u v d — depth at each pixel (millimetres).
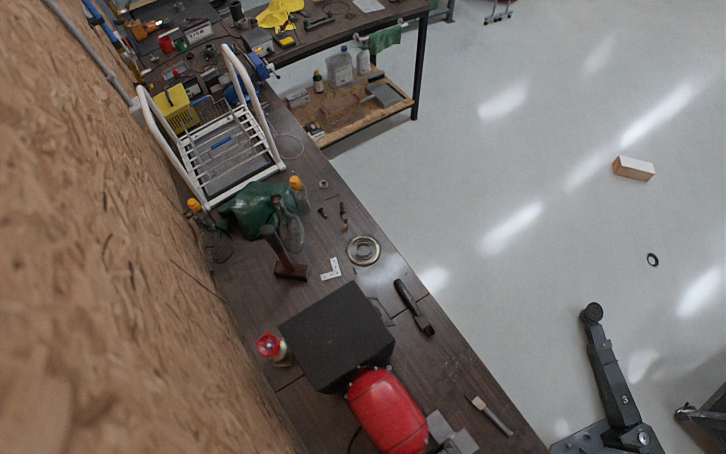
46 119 461
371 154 2463
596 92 2838
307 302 1004
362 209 1141
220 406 556
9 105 391
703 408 1494
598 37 3292
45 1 721
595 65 3037
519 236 2166
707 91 2912
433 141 2516
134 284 503
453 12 3395
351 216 1130
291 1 1744
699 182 2379
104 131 701
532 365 1805
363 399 710
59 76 589
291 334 732
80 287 352
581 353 1820
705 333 1833
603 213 2242
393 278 1035
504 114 2656
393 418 685
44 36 623
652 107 2779
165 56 1594
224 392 616
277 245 845
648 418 1630
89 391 279
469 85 2810
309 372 696
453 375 908
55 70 585
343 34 1635
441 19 3312
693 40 3333
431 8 3109
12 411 207
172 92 1263
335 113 2381
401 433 672
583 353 1819
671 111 2763
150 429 332
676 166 2453
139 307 479
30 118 420
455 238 2163
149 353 432
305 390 893
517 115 2655
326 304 761
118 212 579
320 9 1732
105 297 396
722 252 2090
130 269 516
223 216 1112
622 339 1842
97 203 505
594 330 1777
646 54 3181
